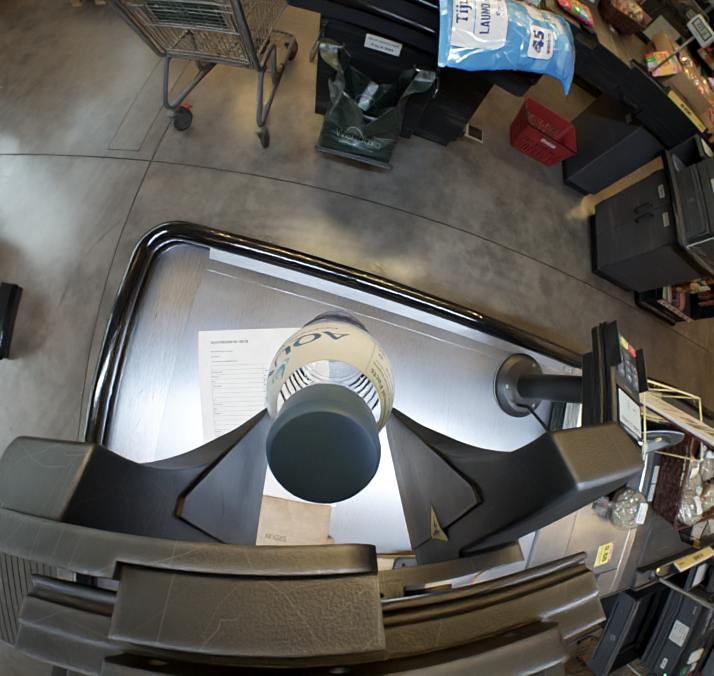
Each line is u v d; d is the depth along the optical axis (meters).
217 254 0.422
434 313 0.465
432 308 0.459
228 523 0.078
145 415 0.405
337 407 0.073
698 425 0.400
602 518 0.551
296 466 0.074
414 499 0.105
